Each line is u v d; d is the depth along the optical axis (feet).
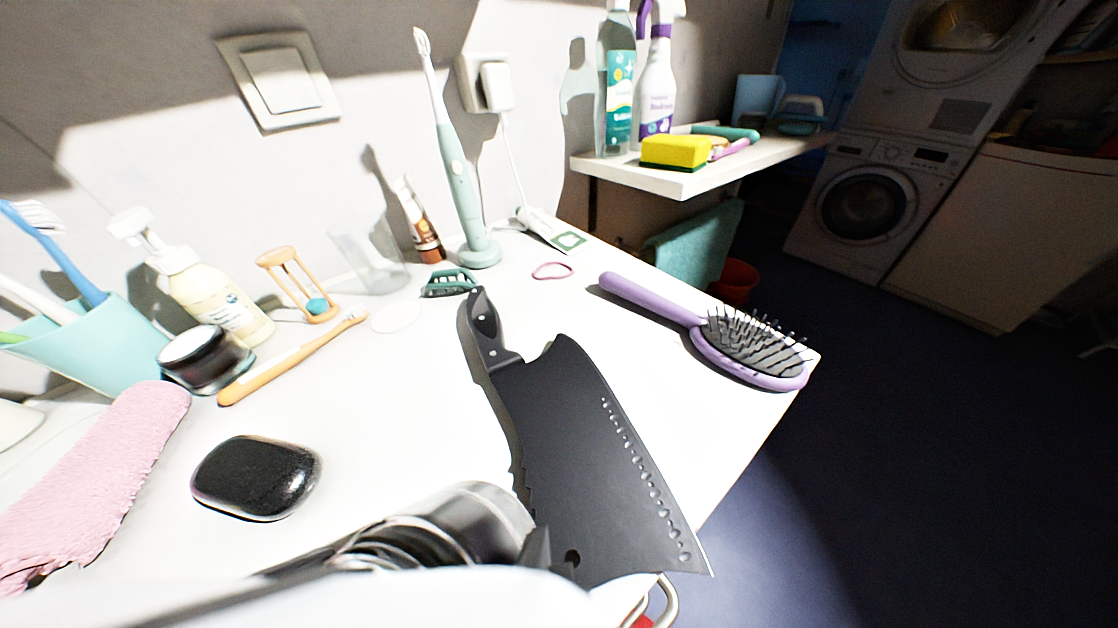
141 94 0.656
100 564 0.450
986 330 4.047
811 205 5.483
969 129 3.354
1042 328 4.055
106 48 0.581
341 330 0.956
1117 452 2.546
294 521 0.532
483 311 0.925
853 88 5.381
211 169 0.836
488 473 0.603
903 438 3.019
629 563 0.442
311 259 1.163
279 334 0.996
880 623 1.894
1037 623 1.736
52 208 0.641
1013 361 3.638
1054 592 1.842
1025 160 2.988
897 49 3.561
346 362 0.873
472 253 1.251
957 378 3.539
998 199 3.341
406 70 1.034
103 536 0.455
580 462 0.574
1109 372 3.307
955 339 4.082
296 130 0.929
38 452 0.633
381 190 1.201
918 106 3.691
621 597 0.435
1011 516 2.262
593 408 0.669
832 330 4.445
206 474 0.517
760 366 0.716
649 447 0.628
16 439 0.653
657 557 0.445
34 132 0.572
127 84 0.631
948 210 3.842
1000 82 2.936
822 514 2.559
